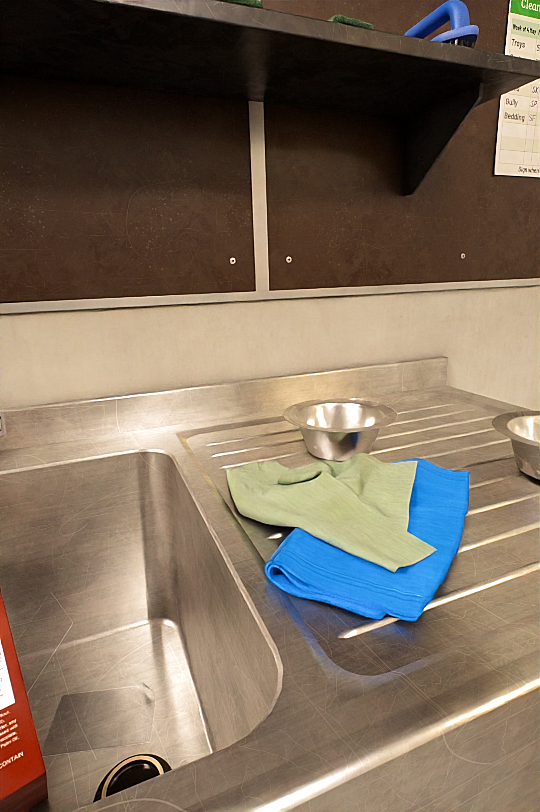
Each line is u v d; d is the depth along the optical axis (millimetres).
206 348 759
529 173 912
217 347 766
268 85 631
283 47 526
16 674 378
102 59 541
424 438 678
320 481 476
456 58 579
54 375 682
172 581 690
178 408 750
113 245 665
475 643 297
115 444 677
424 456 606
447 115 707
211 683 507
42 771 343
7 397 665
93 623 681
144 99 635
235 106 681
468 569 380
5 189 600
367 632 317
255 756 232
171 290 711
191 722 549
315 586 347
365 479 501
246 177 712
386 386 898
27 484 607
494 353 1008
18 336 651
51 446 678
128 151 643
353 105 717
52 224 630
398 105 724
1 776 334
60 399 693
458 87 660
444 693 262
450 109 700
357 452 594
